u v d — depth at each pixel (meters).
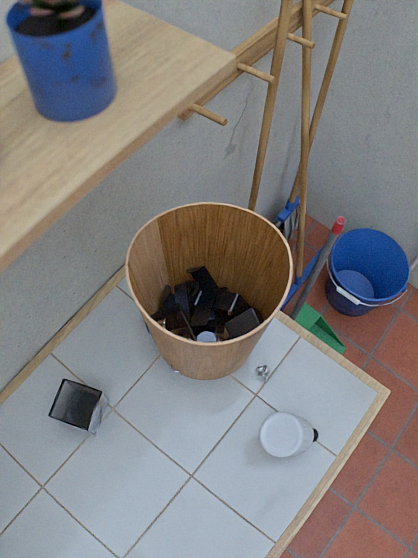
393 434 1.611
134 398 0.912
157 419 0.895
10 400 0.904
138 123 0.431
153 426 0.889
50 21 0.385
